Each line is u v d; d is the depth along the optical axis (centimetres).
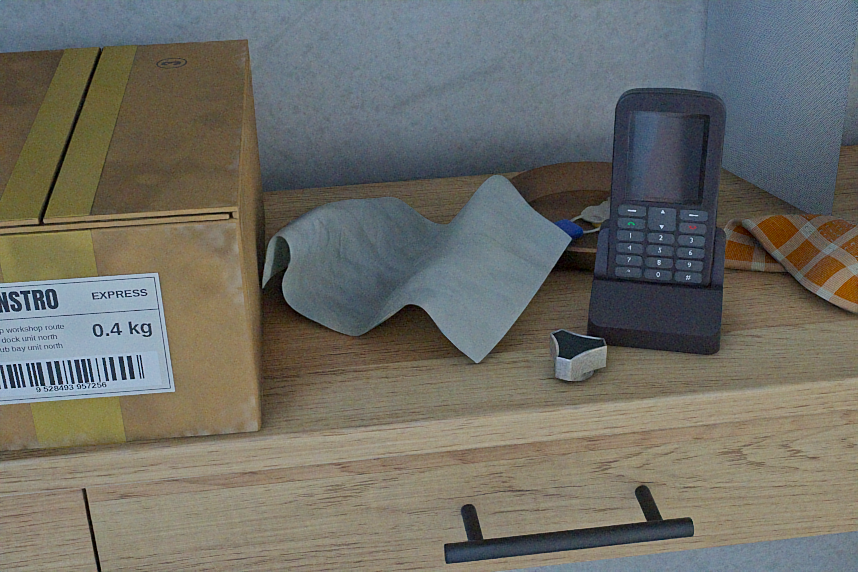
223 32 96.9
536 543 76.6
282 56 98.5
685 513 82.6
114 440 73.1
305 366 79.8
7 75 84.9
